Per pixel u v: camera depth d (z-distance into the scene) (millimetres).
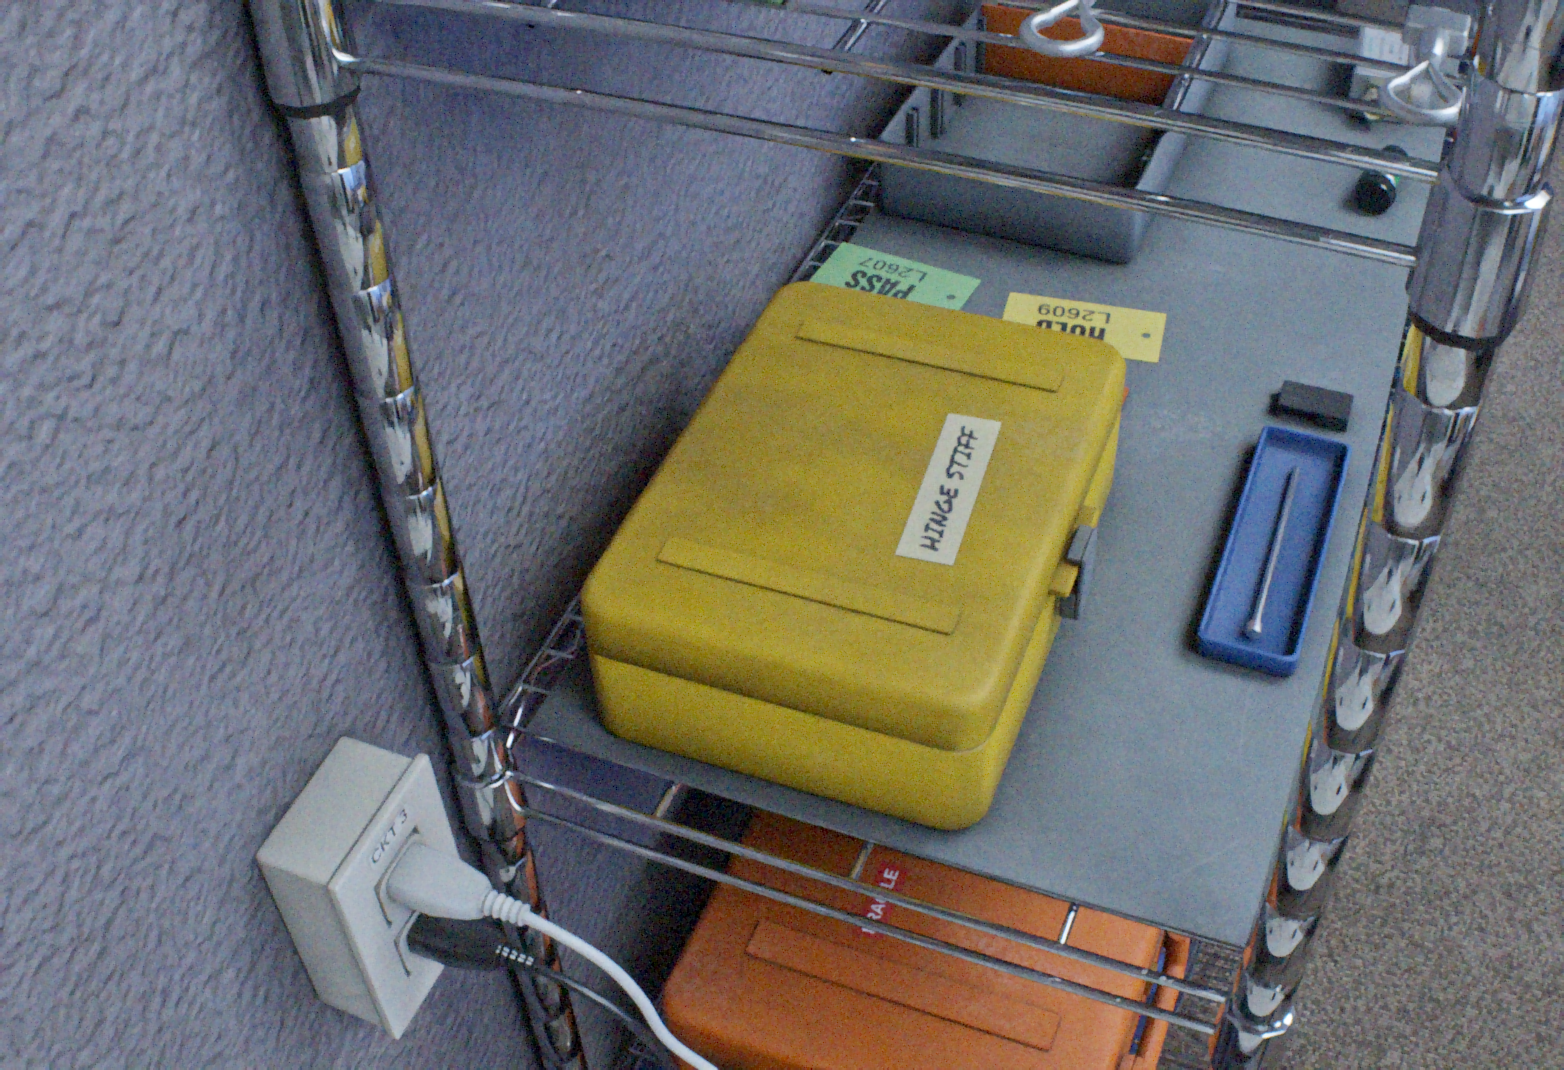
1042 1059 961
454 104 678
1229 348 1009
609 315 862
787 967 1013
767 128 503
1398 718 1974
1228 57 1249
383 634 730
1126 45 1181
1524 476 2259
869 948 1020
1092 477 837
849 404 845
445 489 750
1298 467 922
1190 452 944
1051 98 459
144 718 587
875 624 740
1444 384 458
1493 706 1979
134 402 543
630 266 871
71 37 474
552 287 797
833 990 1000
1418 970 1733
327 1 533
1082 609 818
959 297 1052
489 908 687
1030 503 790
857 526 784
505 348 770
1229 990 709
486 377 760
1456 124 419
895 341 877
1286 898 630
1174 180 1140
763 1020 988
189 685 608
